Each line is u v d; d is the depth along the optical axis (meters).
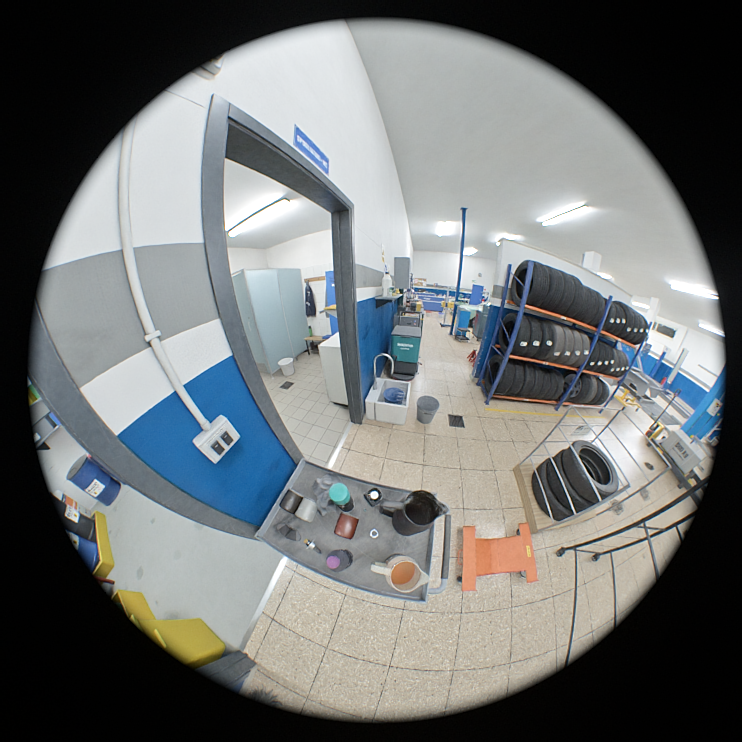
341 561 0.259
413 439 1.648
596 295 0.848
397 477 1.276
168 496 0.129
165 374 0.172
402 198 2.758
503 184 1.460
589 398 1.380
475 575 0.453
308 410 2.029
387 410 1.749
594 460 0.550
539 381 1.661
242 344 0.364
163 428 0.161
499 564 0.492
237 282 1.799
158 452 0.140
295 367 3.074
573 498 0.459
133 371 0.105
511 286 1.614
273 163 0.254
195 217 0.140
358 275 1.144
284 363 2.853
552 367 1.974
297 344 3.258
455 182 1.879
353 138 0.482
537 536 0.559
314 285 2.982
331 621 0.292
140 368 0.119
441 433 1.694
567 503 0.489
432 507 0.379
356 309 1.193
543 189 1.067
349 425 1.829
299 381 2.633
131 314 0.089
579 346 1.187
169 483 0.142
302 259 2.724
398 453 1.502
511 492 0.967
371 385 2.072
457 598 0.383
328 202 0.646
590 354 1.155
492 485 1.077
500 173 1.216
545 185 0.954
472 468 1.270
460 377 2.720
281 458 0.564
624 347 3.543
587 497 0.375
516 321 1.435
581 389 1.444
